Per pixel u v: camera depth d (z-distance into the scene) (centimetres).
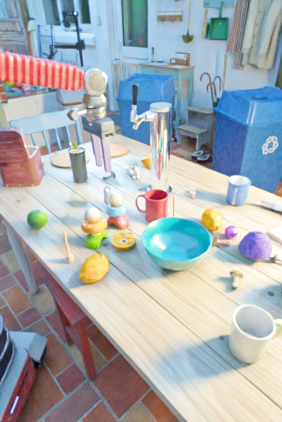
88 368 124.2
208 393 55.0
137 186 122.0
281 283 77.3
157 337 64.7
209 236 82.1
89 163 141.7
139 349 62.4
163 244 88.9
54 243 91.9
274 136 221.9
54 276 82.7
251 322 62.9
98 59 472.5
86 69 80.3
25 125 149.3
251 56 279.0
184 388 55.8
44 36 553.3
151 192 100.6
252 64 294.6
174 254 86.1
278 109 210.3
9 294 171.4
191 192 113.0
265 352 61.5
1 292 172.8
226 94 229.0
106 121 86.2
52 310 161.8
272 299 72.9
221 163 256.3
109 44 441.0
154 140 104.1
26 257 155.8
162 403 122.4
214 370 58.5
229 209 106.9
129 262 84.5
